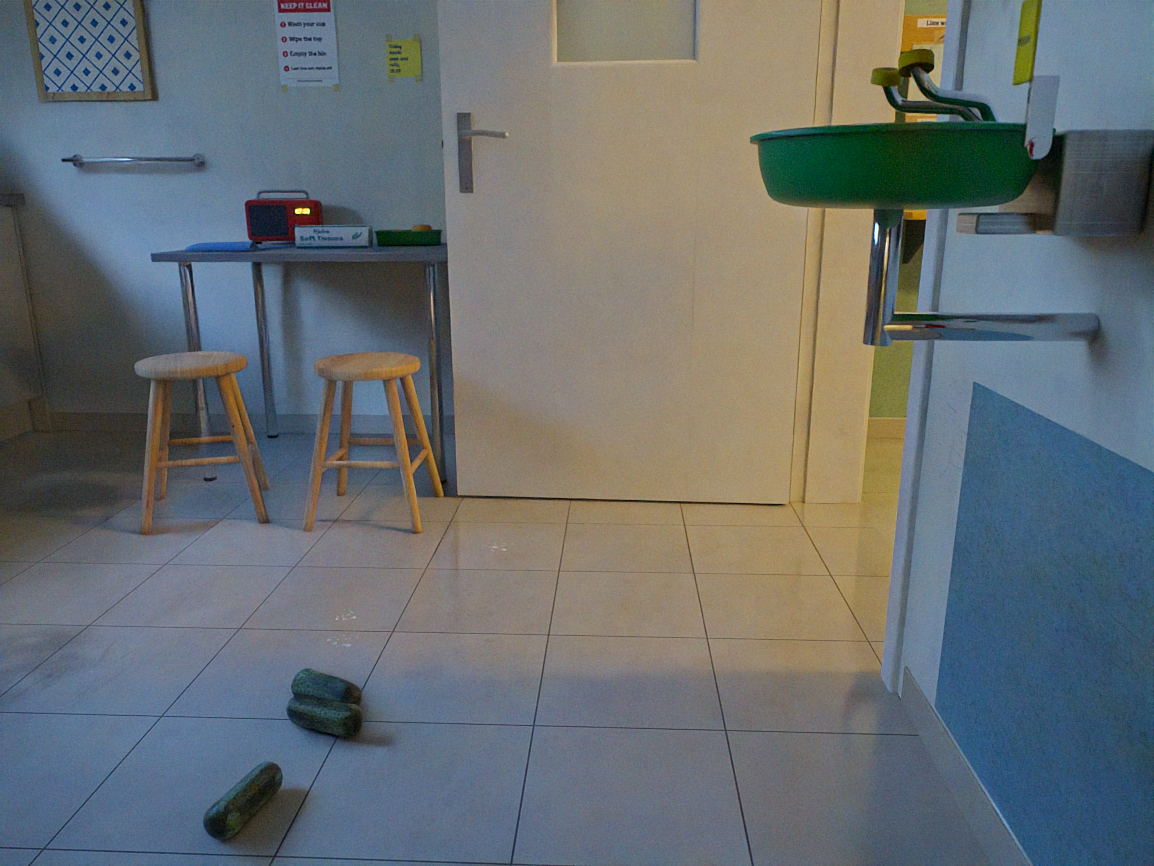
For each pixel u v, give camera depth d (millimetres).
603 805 1318
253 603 1985
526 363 2557
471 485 2674
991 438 1221
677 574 2132
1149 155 850
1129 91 898
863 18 2275
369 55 3077
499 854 1220
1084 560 975
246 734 1497
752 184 2369
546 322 2520
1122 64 911
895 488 2763
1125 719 894
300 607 1965
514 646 1790
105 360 3419
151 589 2059
